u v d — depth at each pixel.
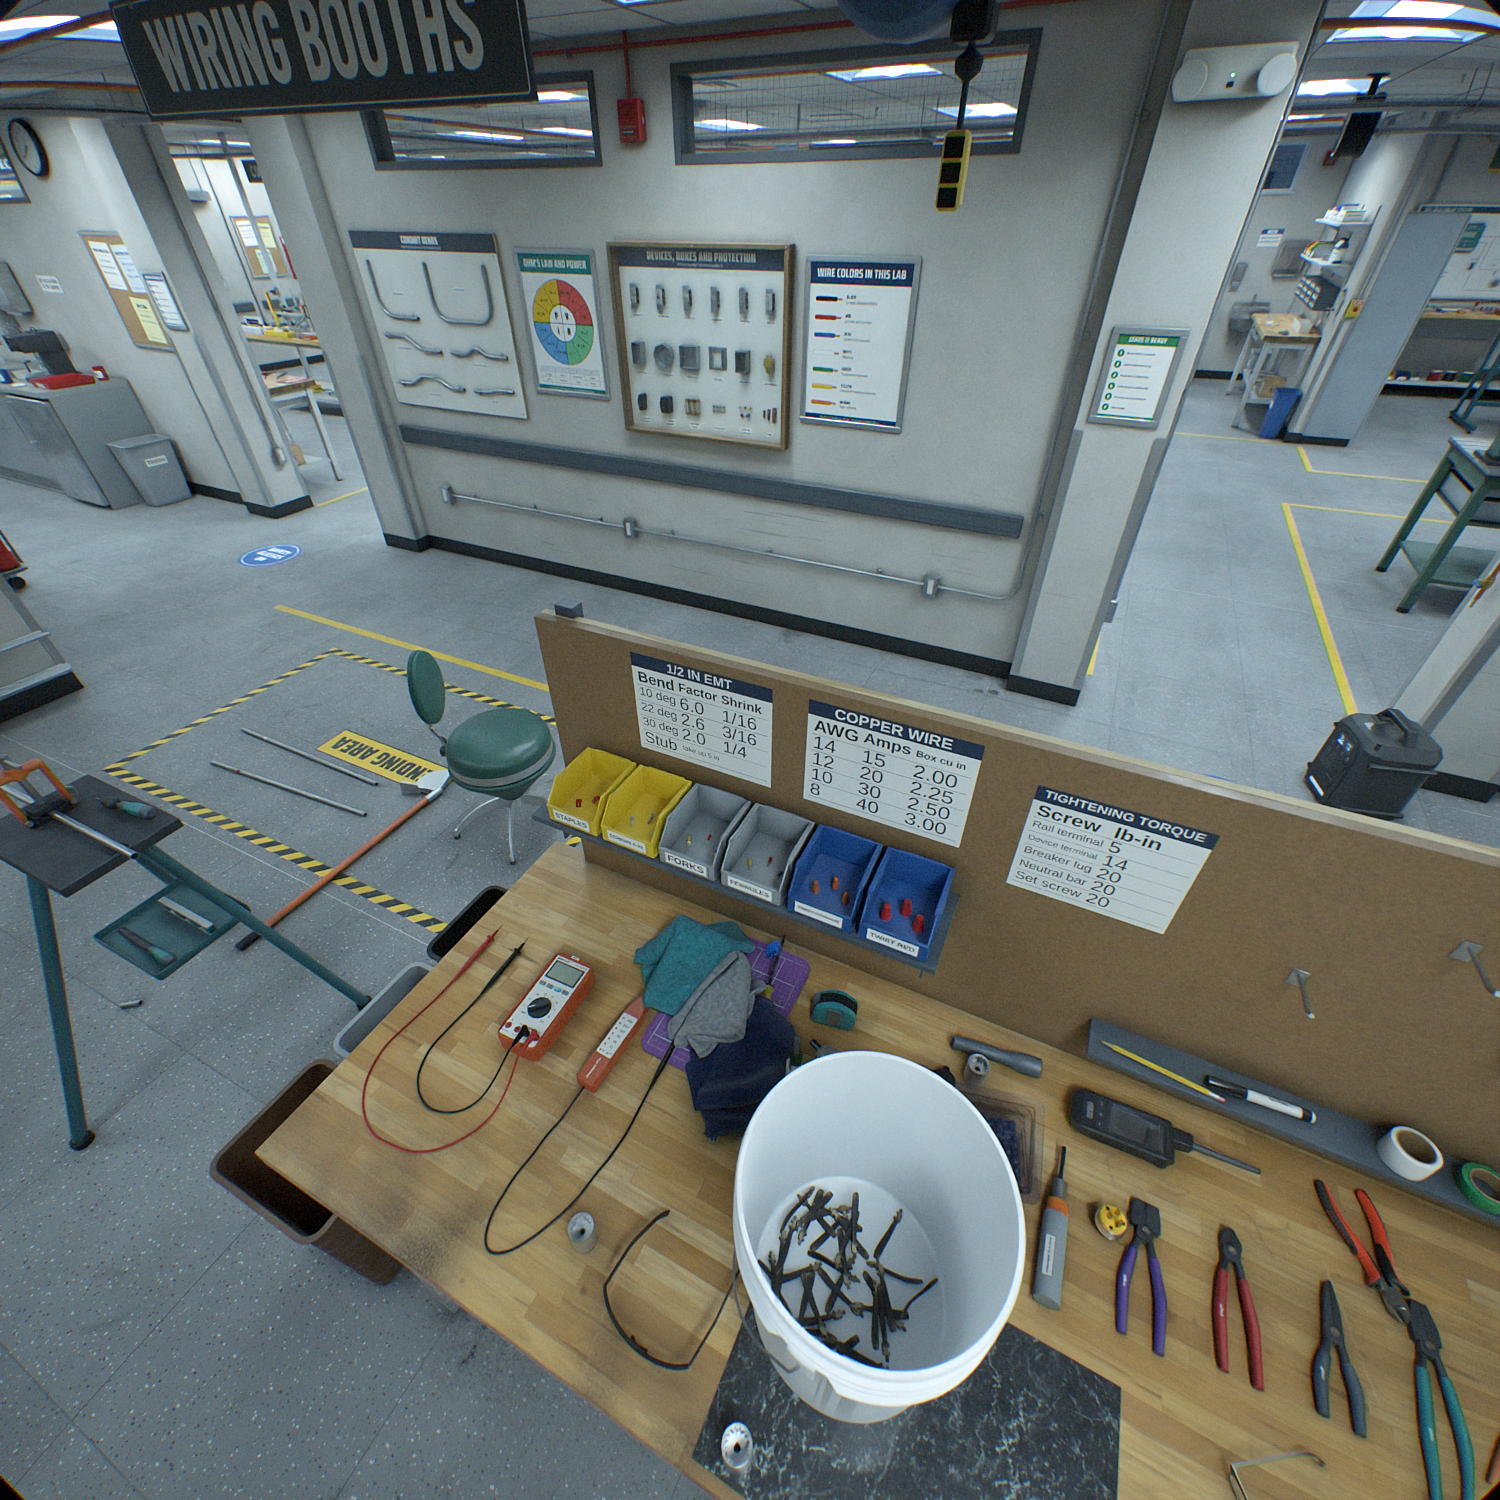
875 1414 0.817
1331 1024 0.963
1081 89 2.475
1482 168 8.048
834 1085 0.903
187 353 5.180
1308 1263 1.000
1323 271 8.161
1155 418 2.791
